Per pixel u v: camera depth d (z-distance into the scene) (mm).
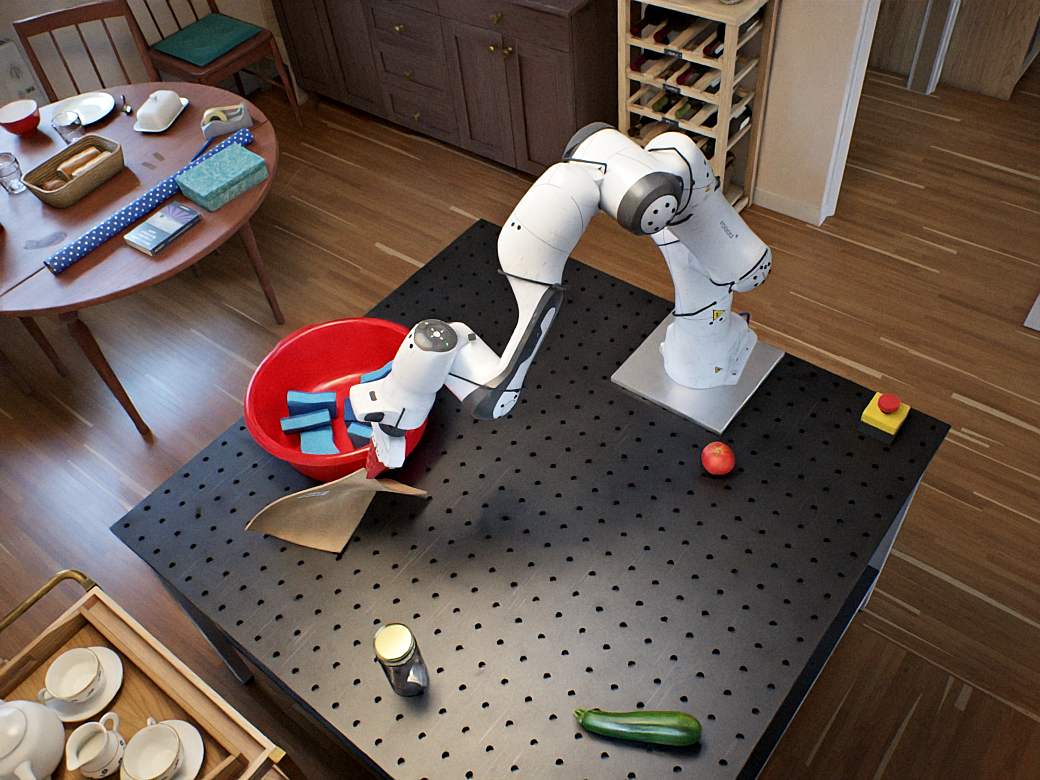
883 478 1694
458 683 1504
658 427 1823
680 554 1627
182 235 2403
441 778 1404
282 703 2296
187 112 2817
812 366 1893
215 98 2858
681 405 1836
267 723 2264
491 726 1451
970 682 2172
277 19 3836
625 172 1332
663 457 1772
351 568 1670
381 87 3694
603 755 1417
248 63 3730
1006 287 3032
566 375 1939
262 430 1732
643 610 1561
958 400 2737
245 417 1765
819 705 2169
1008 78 3682
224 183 2442
